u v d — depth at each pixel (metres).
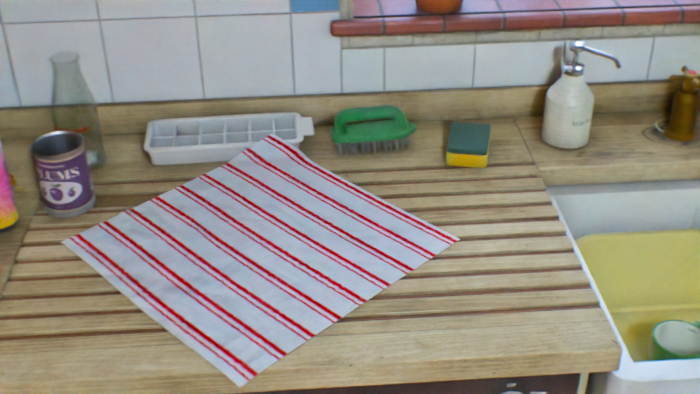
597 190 1.484
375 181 1.442
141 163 1.496
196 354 1.107
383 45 1.544
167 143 1.515
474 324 1.147
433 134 1.567
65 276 1.251
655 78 1.606
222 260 1.265
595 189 1.487
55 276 1.250
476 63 1.567
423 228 1.326
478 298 1.190
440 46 1.545
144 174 1.466
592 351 1.105
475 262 1.257
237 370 1.081
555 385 1.162
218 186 1.430
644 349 1.465
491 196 1.398
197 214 1.364
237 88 1.561
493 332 1.134
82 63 1.517
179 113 1.567
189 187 1.429
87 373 1.081
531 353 1.102
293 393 1.138
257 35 1.512
